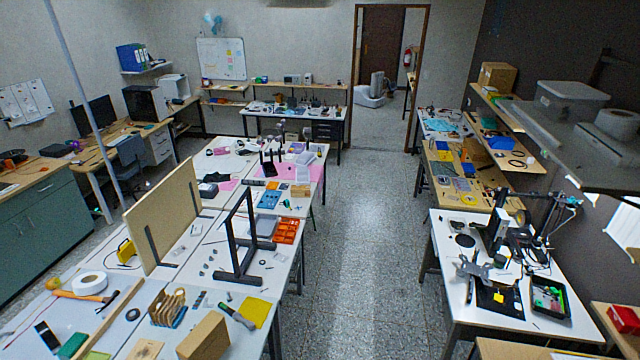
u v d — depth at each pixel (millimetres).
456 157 3204
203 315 1630
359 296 2656
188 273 1899
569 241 1926
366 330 2390
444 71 4306
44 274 2873
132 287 1736
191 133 5535
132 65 4156
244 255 2026
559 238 2025
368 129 5847
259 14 4371
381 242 3224
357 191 4044
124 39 4233
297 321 2457
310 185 2579
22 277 2638
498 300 1719
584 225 1810
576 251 1857
